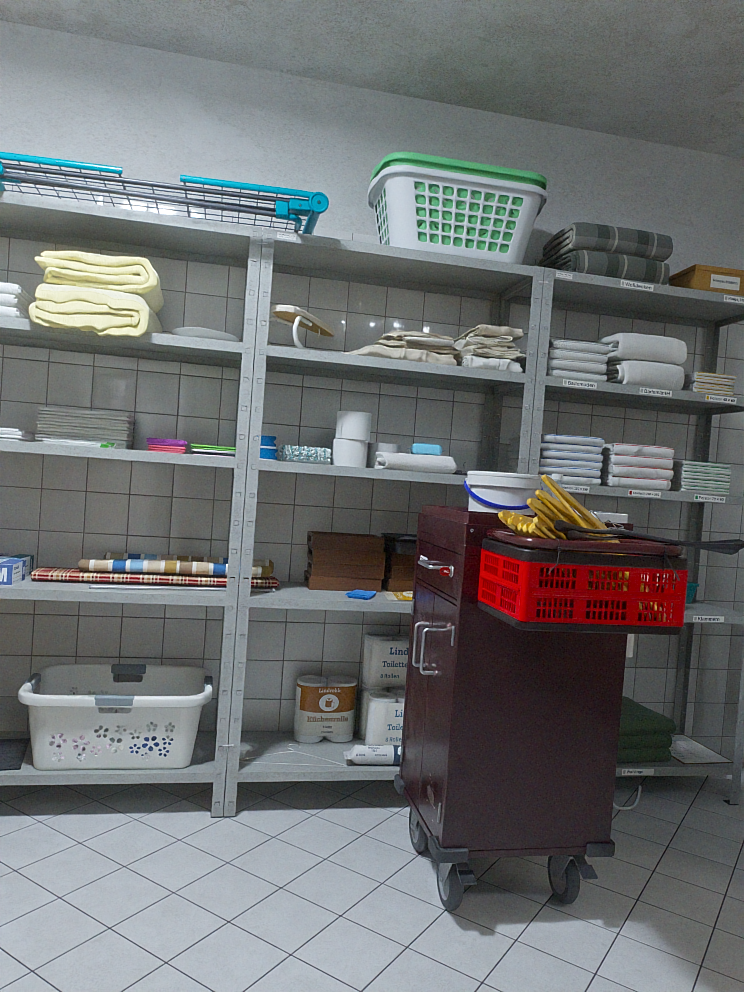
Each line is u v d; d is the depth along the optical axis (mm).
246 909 1933
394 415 2905
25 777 2299
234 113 2733
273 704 2860
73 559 2683
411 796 2182
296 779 2477
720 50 2429
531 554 1584
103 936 1781
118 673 2676
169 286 2707
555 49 2490
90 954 1713
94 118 2634
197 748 2615
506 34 2427
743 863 2379
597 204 3048
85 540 2688
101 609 2711
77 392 2659
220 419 2769
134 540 2724
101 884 1998
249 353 2377
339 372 2833
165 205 2698
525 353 2834
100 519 2695
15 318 2231
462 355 2679
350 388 2864
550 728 1930
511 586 1638
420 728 2137
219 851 2215
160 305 2608
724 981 1783
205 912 1907
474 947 1844
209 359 2731
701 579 3225
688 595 3013
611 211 3063
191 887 2015
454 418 2957
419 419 2927
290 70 2740
